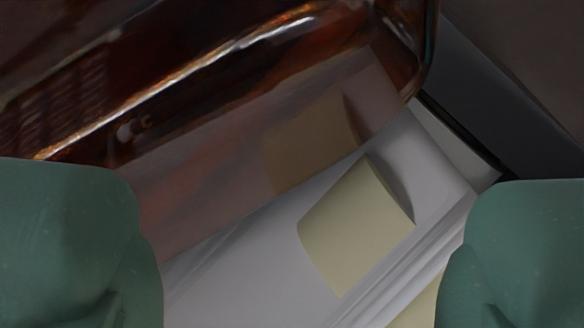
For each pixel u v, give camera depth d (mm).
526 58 367
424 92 307
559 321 113
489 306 117
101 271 115
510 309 115
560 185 120
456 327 120
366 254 264
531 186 120
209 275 298
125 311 118
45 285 112
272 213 294
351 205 271
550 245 113
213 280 296
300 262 279
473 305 118
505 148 311
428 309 259
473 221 121
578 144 314
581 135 379
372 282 261
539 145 312
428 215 260
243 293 286
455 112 304
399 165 274
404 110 282
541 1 361
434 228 257
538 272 112
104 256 115
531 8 361
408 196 267
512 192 120
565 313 113
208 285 296
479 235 120
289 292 276
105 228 116
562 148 314
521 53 366
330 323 262
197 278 300
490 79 303
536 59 367
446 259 253
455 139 306
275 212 294
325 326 263
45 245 112
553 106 374
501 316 116
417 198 265
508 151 311
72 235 112
